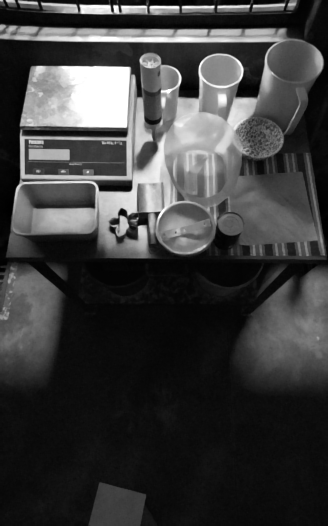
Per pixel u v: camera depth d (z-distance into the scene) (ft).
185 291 5.137
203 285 4.793
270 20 3.308
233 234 2.764
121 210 3.178
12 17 3.338
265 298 4.632
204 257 3.048
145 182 3.328
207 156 3.424
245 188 3.287
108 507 4.755
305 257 3.040
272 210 3.201
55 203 3.234
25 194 3.076
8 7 3.290
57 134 3.186
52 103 3.200
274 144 3.357
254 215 3.184
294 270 3.511
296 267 3.423
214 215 3.192
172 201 3.249
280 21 3.318
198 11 3.278
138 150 3.459
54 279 3.899
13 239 3.123
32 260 3.123
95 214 2.894
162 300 5.091
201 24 3.342
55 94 3.238
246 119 3.342
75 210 3.213
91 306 5.720
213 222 2.898
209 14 3.263
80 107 3.182
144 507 4.740
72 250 3.081
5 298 5.797
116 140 3.176
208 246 2.828
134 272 5.237
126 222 3.177
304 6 3.209
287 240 3.092
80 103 3.199
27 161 3.189
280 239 3.096
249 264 4.872
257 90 3.717
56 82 3.289
